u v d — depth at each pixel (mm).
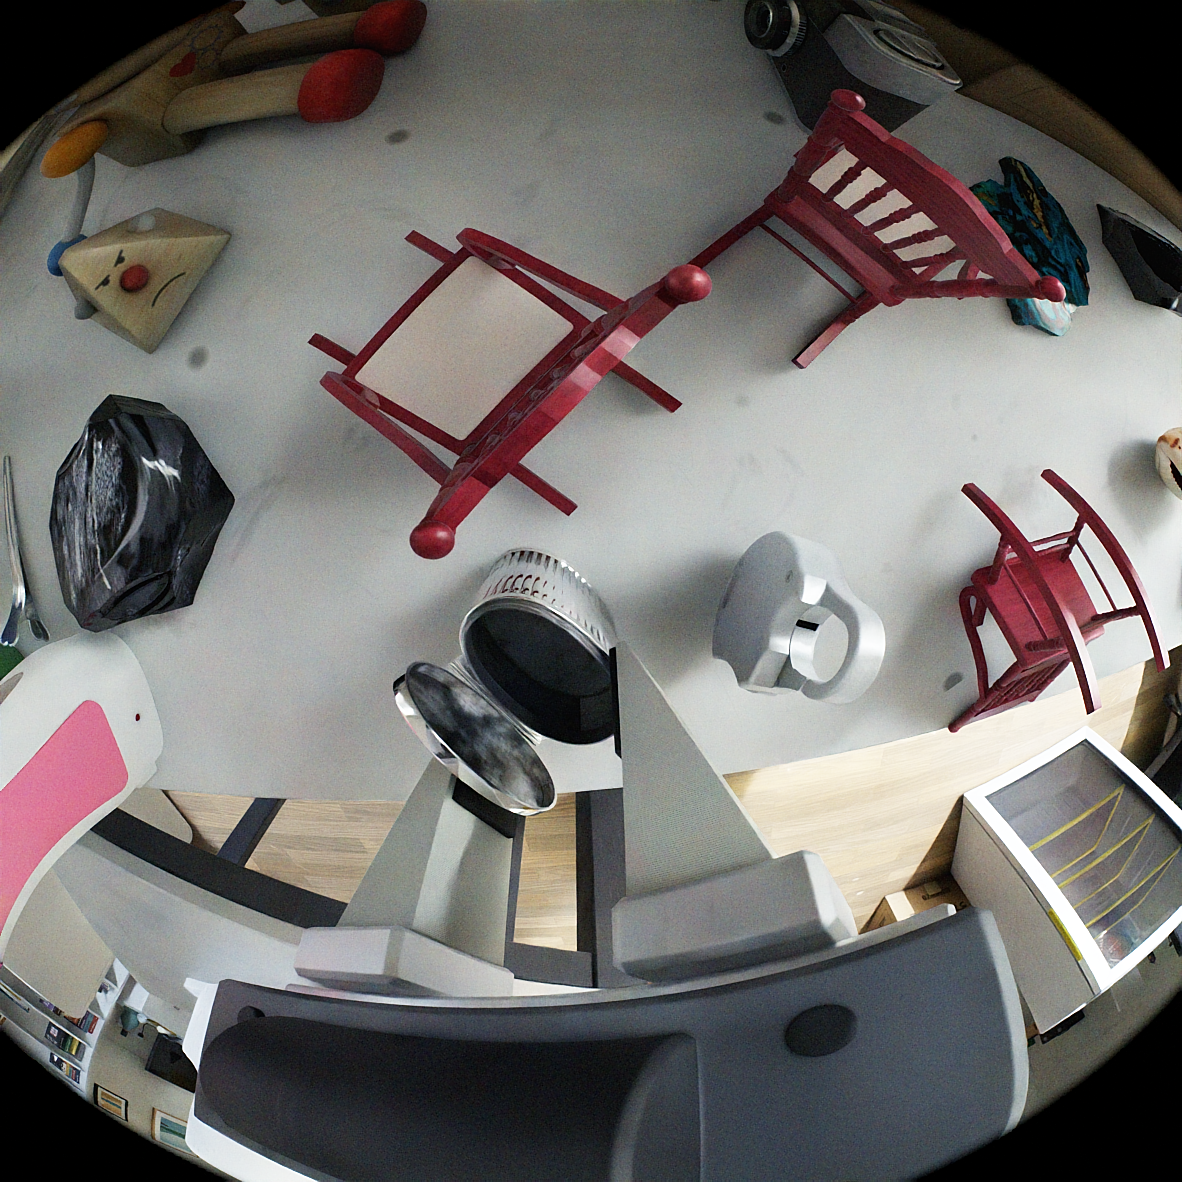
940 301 126
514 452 61
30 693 116
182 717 181
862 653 99
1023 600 128
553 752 182
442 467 90
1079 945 507
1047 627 132
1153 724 1128
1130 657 174
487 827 102
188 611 165
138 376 134
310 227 120
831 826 1164
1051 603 112
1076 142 63
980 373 134
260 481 149
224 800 1150
